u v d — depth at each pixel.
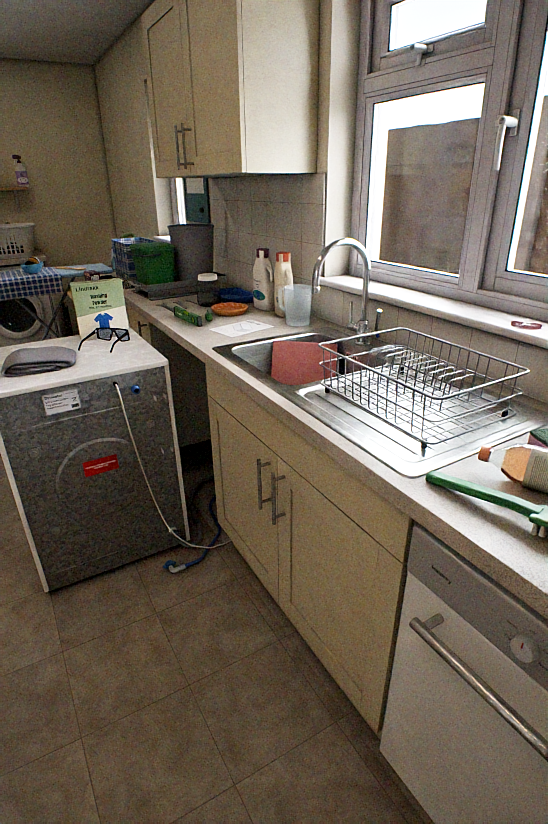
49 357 1.602
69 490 1.683
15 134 4.033
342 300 1.832
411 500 0.843
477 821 0.908
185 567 1.921
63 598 1.795
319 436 1.067
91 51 3.712
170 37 1.924
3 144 4.017
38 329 4.159
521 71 1.198
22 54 3.712
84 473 1.689
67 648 1.596
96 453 1.685
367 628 1.132
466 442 1.029
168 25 1.915
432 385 1.259
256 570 1.696
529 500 0.831
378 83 1.590
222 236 2.622
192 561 1.944
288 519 1.363
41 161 4.206
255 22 1.492
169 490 1.908
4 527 2.175
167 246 2.301
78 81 4.118
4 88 3.874
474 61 1.279
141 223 3.924
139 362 1.676
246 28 1.485
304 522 1.294
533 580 0.662
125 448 1.736
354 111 1.708
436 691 0.932
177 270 2.469
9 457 1.541
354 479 1.024
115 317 1.940
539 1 1.114
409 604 0.947
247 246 2.397
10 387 1.484
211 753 1.292
